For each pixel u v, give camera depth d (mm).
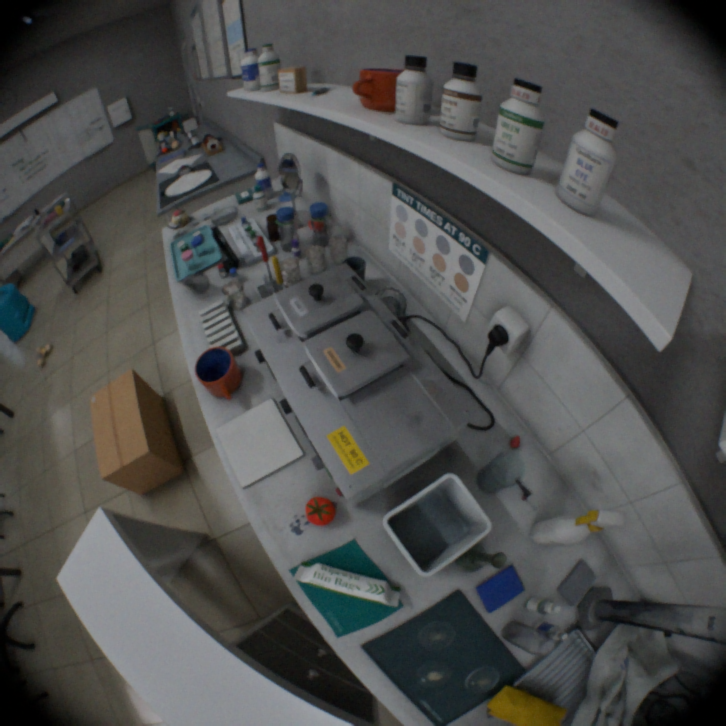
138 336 1916
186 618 484
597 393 428
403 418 516
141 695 307
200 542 1235
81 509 1211
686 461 271
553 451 591
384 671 373
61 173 2801
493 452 627
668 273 190
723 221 136
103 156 3227
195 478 1417
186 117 2262
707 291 189
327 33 472
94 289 2262
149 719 544
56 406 1581
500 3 180
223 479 1425
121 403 1249
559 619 397
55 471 1309
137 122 3199
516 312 537
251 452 625
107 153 3243
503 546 516
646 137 171
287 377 557
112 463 1080
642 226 236
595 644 333
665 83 110
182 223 1101
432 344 776
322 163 898
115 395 1269
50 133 2139
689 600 232
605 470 452
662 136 153
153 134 3360
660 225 220
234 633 979
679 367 264
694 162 136
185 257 887
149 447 1156
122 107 2708
